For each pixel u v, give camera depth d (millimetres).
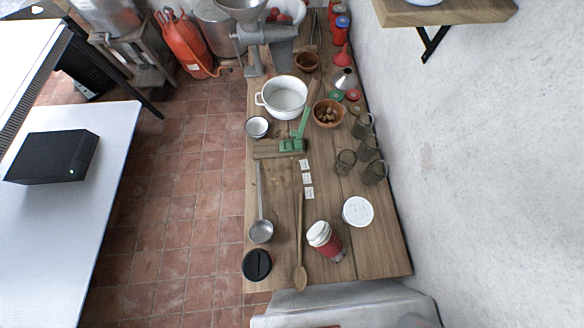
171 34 1569
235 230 1417
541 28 274
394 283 730
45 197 1267
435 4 293
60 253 1139
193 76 1978
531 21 285
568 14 247
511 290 343
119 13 1362
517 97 310
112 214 1453
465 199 421
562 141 262
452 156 446
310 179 736
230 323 1202
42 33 971
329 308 540
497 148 347
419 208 583
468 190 412
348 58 968
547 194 283
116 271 1306
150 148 1672
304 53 941
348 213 579
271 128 825
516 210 325
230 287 1277
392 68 665
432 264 546
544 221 289
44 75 905
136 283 1283
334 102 815
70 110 1540
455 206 450
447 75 442
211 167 1609
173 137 1717
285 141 770
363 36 886
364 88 924
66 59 1566
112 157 1383
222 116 1811
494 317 378
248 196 709
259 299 1252
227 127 1763
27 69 875
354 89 901
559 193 270
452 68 427
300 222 662
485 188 375
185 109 1838
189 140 1707
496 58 336
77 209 1239
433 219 527
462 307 453
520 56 301
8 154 1385
